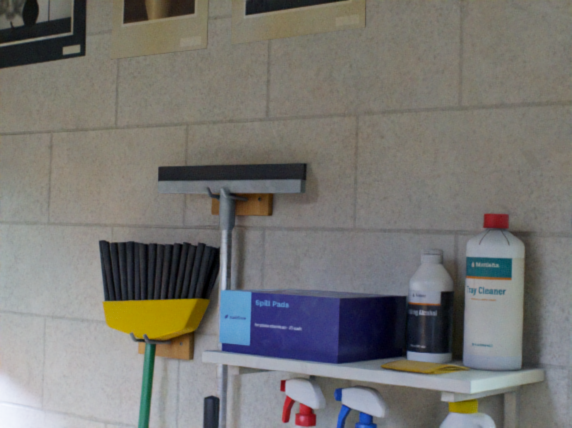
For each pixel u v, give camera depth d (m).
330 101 2.015
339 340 1.723
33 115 2.519
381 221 1.939
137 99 2.317
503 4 1.811
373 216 1.949
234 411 2.125
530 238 1.766
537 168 1.764
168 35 2.267
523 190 1.777
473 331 1.706
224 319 1.864
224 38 2.177
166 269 2.167
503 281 1.691
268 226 2.091
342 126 1.997
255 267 2.107
